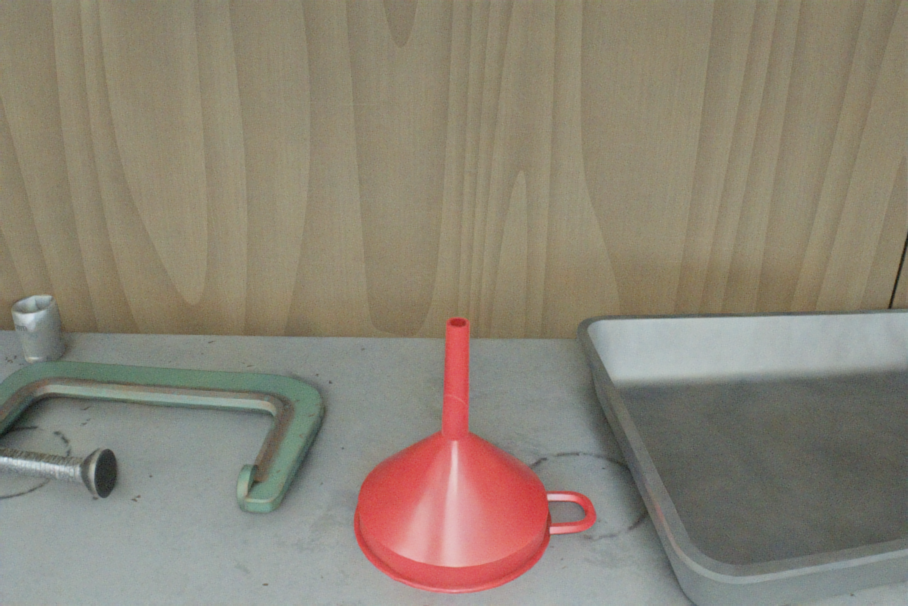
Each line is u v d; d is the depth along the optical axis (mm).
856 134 579
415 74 546
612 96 560
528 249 613
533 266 619
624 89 558
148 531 322
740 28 539
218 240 595
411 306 630
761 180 595
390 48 537
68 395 408
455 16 529
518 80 552
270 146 564
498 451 336
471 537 303
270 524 334
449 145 572
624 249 617
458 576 301
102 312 618
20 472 336
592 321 443
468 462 315
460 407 310
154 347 481
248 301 621
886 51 548
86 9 506
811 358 468
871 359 474
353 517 343
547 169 584
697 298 640
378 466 352
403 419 420
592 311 640
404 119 561
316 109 554
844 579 279
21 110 536
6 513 320
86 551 305
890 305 657
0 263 592
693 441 401
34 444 373
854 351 471
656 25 537
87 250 592
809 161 589
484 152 575
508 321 641
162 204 579
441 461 314
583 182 590
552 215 601
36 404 409
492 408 433
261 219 590
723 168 589
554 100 560
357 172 577
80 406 411
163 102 543
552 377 467
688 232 612
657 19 535
